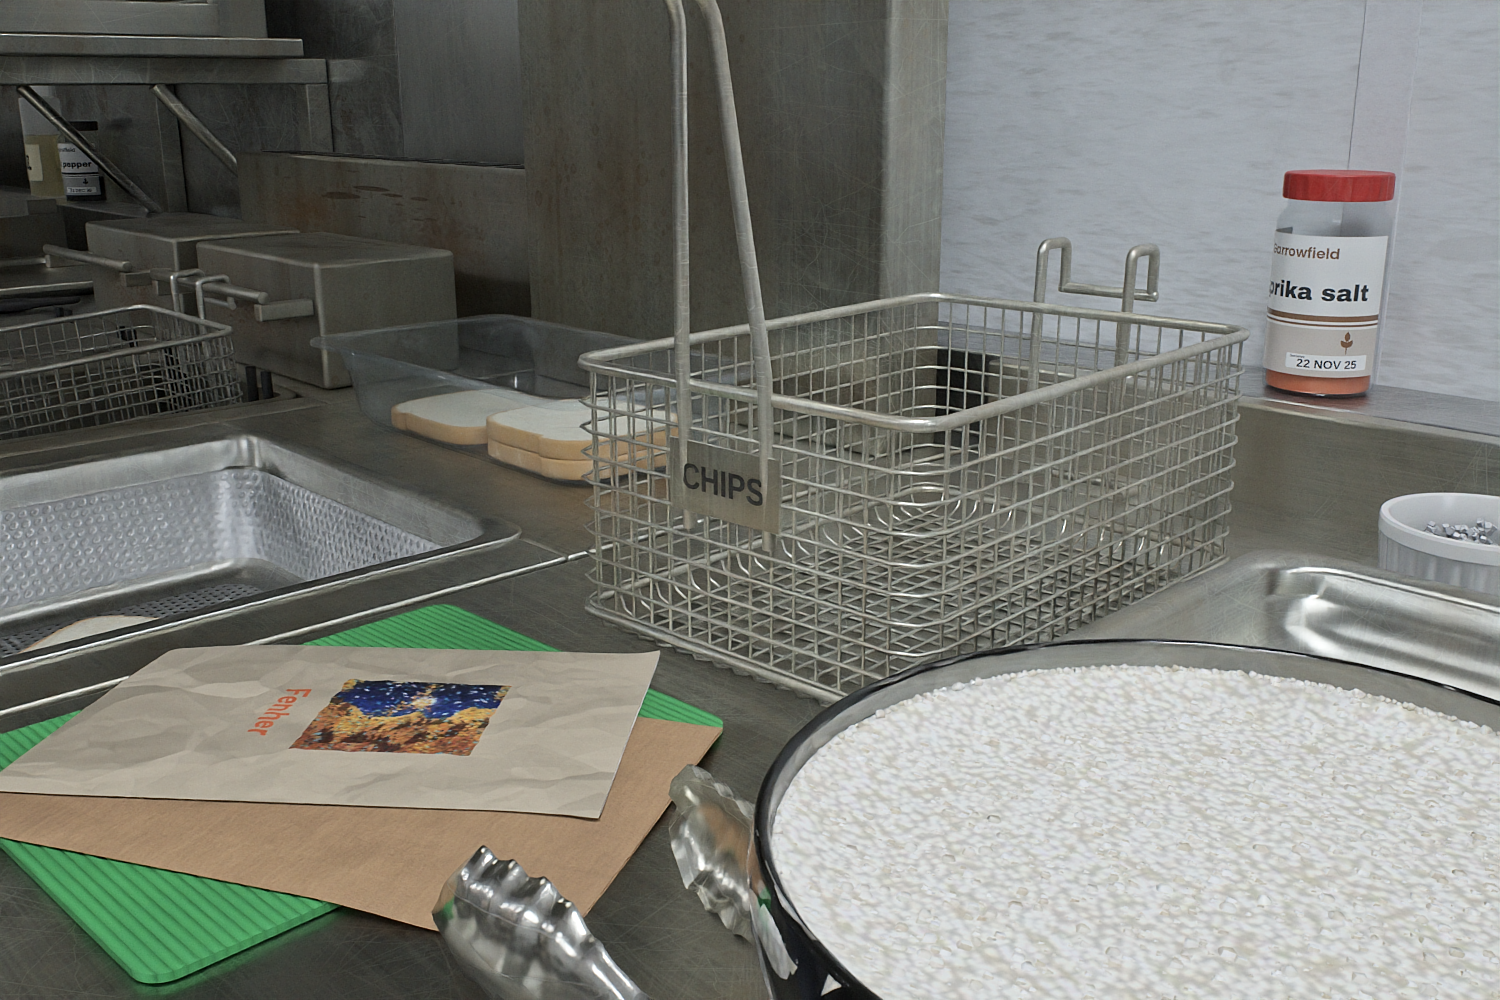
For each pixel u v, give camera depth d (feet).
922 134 2.985
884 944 0.455
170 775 1.643
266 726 1.769
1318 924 0.468
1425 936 0.461
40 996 1.276
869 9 2.878
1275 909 0.477
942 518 2.654
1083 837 0.523
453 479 2.955
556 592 2.292
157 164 7.000
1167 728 0.609
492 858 1.235
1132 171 3.227
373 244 4.160
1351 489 2.606
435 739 1.732
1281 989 0.435
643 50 3.406
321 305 3.764
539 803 1.576
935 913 0.475
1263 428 2.709
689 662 2.011
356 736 1.741
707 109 3.283
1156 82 3.141
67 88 7.980
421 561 2.431
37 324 3.934
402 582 2.341
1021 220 3.473
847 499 2.801
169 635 2.118
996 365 3.144
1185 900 0.481
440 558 2.456
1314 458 2.646
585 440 2.896
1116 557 2.434
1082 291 2.520
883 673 1.970
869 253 3.005
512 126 4.934
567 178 3.723
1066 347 3.310
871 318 3.036
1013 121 3.435
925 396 3.166
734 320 3.355
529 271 3.934
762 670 1.870
